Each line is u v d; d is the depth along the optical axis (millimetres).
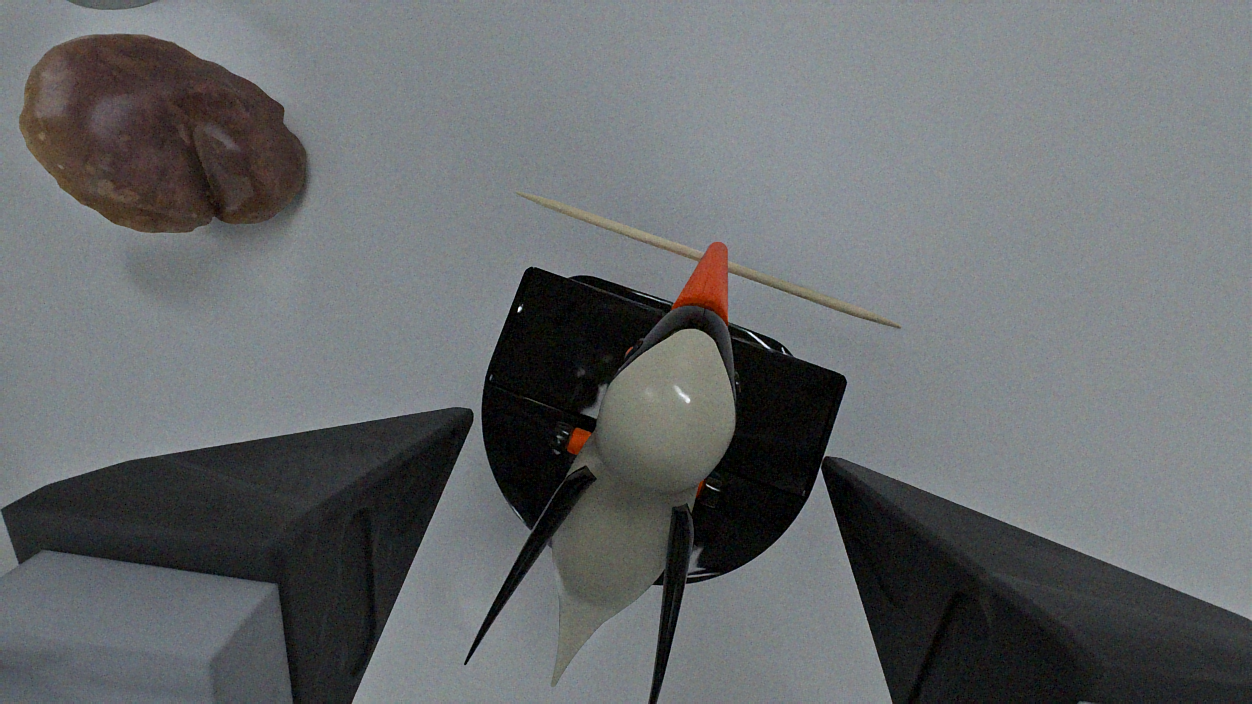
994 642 55
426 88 163
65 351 159
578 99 160
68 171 120
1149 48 153
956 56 156
